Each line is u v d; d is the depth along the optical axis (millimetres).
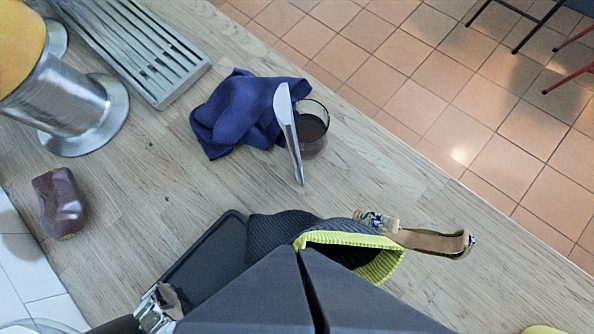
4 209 450
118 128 496
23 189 476
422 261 383
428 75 1509
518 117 1381
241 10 1795
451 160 1337
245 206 432
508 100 1417
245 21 1760
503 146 1338
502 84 1451
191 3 595
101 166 478
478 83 1465
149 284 405
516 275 368
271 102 460
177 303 200
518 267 371
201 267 396
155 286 202
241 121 455
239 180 447
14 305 339
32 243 437
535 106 1393
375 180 428
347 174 435
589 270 1131
